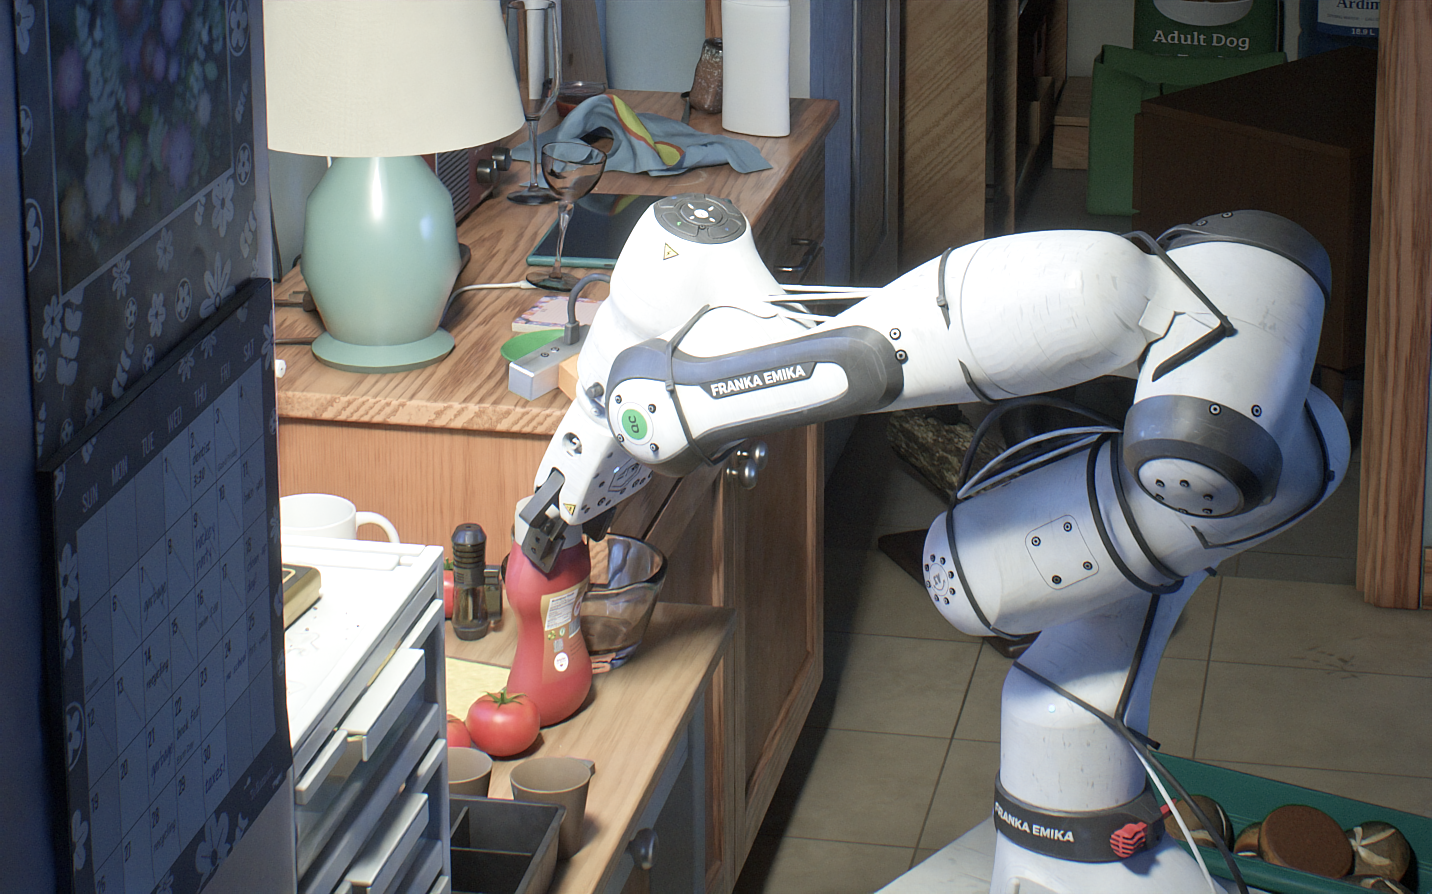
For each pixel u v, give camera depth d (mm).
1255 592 4731
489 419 2963
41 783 1063
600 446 2538
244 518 1225
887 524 4983
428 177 3053
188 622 1172
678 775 2902
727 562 3530
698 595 3434
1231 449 2150
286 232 3391
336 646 2042
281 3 2948
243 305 1214
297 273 3342
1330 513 5027
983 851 2736
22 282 1032
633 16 4710
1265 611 4665
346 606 2102
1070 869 2501
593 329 2521
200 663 1186
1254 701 4376
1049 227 6498
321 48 2927
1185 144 5227
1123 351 2208
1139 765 2520
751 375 2319
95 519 1083
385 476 3010
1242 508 2180
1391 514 4644
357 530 3027
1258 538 2315
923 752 4227
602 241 3415
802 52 4806
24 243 1032
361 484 3017
